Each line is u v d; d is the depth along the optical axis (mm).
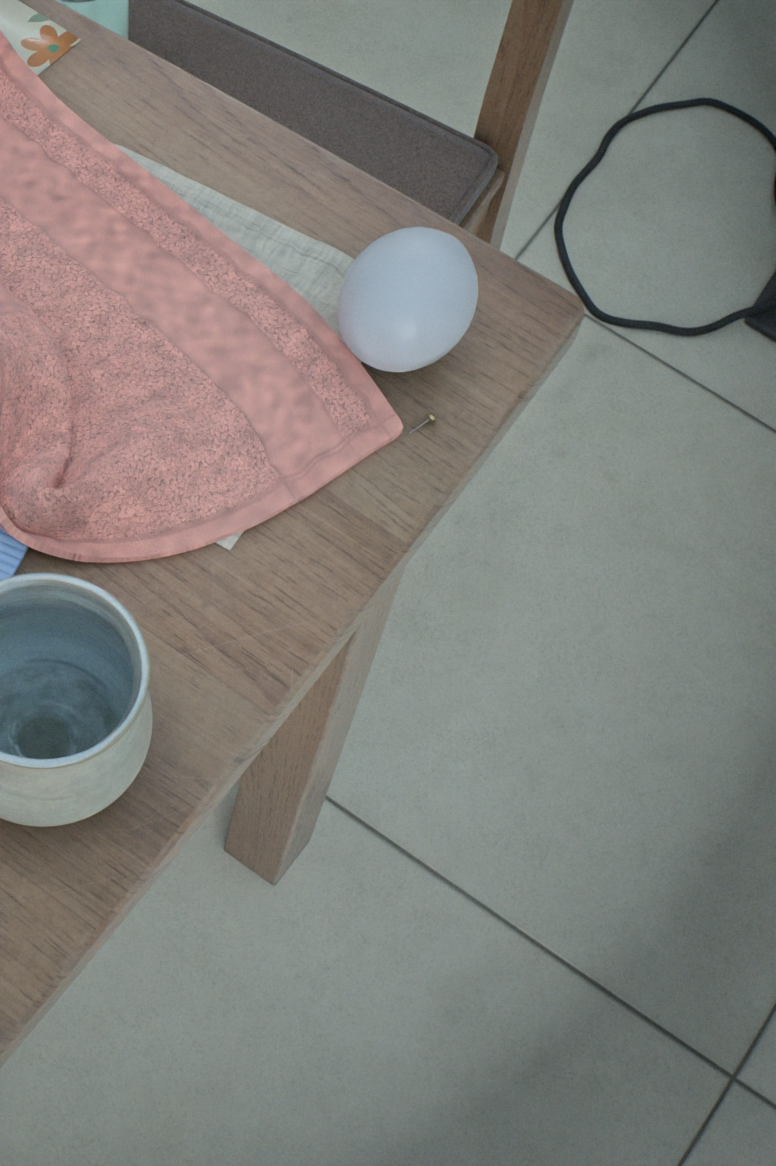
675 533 1668
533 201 1895
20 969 716
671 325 1791
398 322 825
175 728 773
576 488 1698
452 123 1958
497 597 1638
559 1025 1416
